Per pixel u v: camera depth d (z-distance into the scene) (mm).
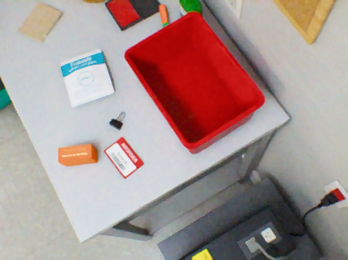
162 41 987
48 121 1051
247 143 987
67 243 1833
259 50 957
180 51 1074
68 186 990
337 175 934
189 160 985
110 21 1133
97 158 1007
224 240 1124
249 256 1102
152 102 1043
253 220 1134
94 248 1816
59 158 960
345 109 735
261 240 1113
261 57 970
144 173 984
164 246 1349
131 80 1068
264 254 1103
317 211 1225
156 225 1687
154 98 904
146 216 1703
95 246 1818
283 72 899
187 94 1037
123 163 994
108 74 1064
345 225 1066
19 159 1984
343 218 1052
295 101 925
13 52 1128
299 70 821
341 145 830
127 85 1064
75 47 1116
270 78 990
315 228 1348
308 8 639
